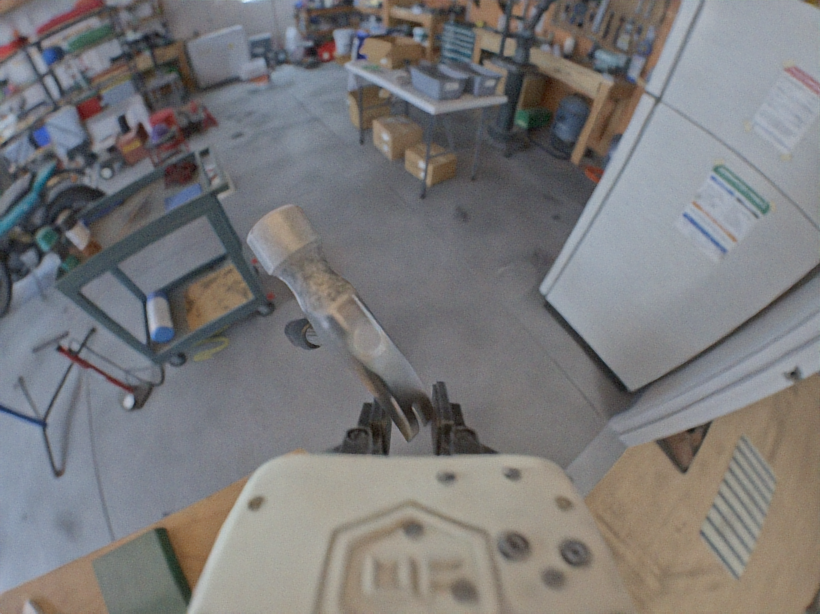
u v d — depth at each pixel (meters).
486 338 1.590
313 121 2.869
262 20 3.796
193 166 1.008
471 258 1.888
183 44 3.303
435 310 1.665
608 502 1.143
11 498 0.720
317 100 3.221
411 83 1.732
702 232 0.786
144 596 0.247
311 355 1.473
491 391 1.434
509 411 1.383
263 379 1.382
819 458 1.127
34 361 1.203
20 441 0.912
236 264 1.159
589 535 0.058
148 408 1.216
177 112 2.886
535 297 1.758
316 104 3.146
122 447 1.081
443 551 0.057
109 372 1.278
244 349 1.457
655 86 0.688
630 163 0.908
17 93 1.311
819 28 0.226
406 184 2.271
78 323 1.411
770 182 0.529
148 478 1.033
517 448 1.287
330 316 0.111
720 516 1.035
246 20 3.638
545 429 1.339
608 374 1.476
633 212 0.992
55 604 0.190
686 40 0.532
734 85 0.489
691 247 0.846
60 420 1.061
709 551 0.945
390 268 1.804
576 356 1.560
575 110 2.569
